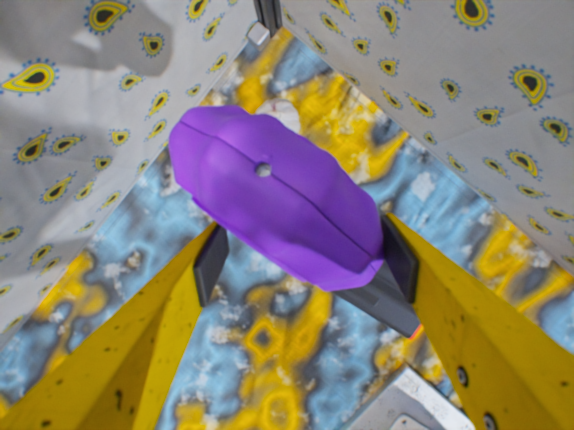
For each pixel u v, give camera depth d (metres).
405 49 0.232
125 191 0.370
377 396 0.367
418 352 0.372
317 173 0.071
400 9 0.202
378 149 0.358
